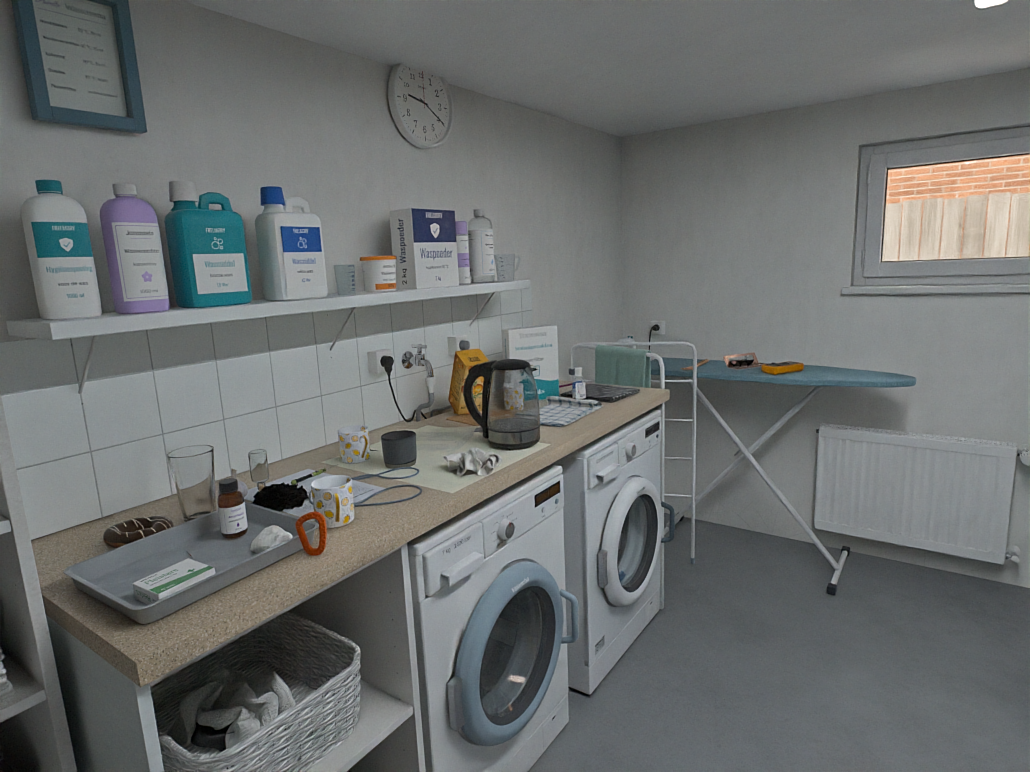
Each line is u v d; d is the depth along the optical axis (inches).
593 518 76.87
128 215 46.91
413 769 53.89
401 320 80.07
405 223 71.83
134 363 54.19
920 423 105.88
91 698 38.28
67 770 38.98
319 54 67.55
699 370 111.35
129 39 50.84
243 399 62.85
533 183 102.90
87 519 52.09
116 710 35.96
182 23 55.71
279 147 64.43
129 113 51.79
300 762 45.07
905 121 99.71
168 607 36.96
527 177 101.36
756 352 119.56
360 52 70.79
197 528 48.11
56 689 38.15
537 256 105.48
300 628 55.30
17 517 35.88
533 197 103.20
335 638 52.10
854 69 86.87
